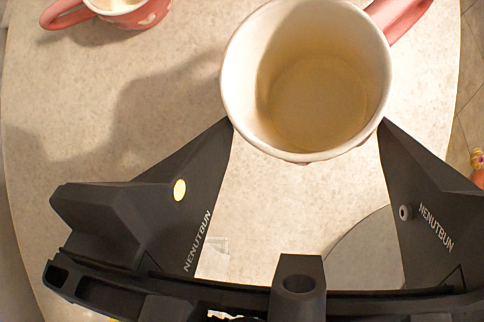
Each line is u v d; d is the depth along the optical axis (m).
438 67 0.290
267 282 0.324
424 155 0.082
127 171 0.262
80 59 0.226
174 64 0.244
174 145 0.264
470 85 1.269
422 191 0.077
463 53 1.211
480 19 1.177
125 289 0.069
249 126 0.116
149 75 0.243
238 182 0.284
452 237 0.060
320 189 0.302
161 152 0.263
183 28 0.237
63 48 0.219
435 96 0.299
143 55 0.237
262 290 0.065
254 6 0.242
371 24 0.088
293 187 0.296
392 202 0.102
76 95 0.234
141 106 0.249
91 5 0.155
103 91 0.238
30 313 0.328
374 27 0.088
